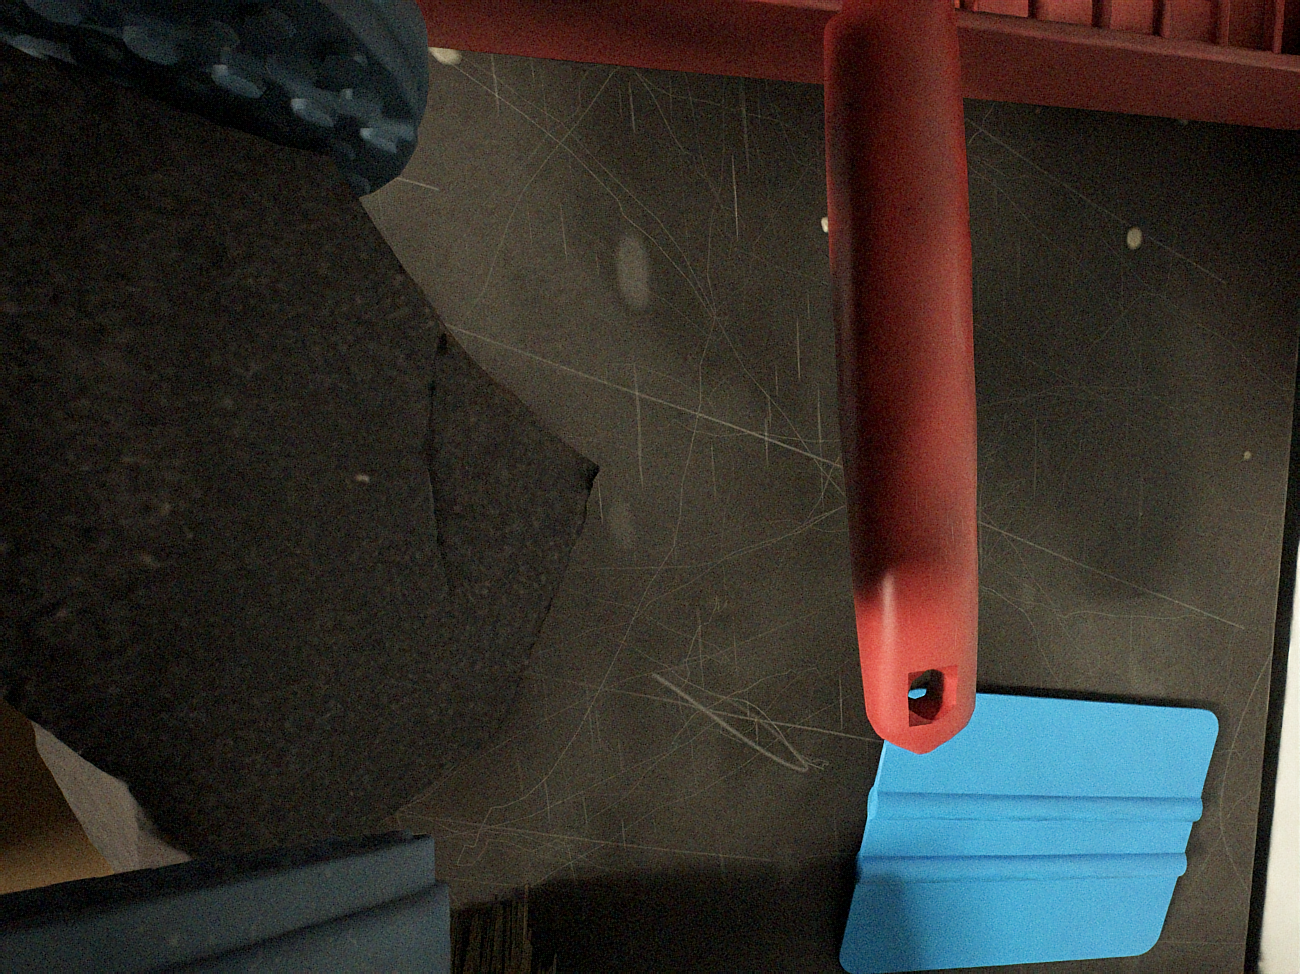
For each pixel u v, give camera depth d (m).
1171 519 0.240
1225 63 0.165
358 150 0.076
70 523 0.062
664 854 0.207
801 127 0.183
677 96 0.173
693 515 0.192
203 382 0.067
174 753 0.068
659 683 0.198
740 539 0.197
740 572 0.199
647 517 0.189
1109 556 0.235
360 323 0.075
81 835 0.152
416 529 0.082
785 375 0.193
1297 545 0.276
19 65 0.058
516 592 0.091
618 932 0.207
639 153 0.173
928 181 0.142
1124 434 0.229
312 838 0.079
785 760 0.213
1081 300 0.216
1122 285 0.219
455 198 0.163
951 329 0.148
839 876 0.226
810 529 0.203
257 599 0.071
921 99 0.139
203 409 0.067
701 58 0.162
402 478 0.080
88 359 0.062
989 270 0.205
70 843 0.152
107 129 0.062
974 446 0.153
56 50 0.062
